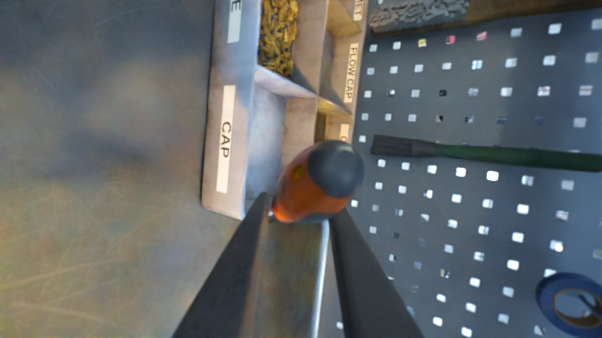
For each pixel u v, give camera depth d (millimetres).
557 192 317
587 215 304
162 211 194
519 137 334
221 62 203
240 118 194
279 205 104
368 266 86
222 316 72
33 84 128
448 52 372
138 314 188
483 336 358
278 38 270
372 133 430
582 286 279
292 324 399
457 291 373
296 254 381
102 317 168
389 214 419
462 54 364
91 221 156
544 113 321
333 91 391
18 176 127
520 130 333
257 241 100
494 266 350
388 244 421
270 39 255
